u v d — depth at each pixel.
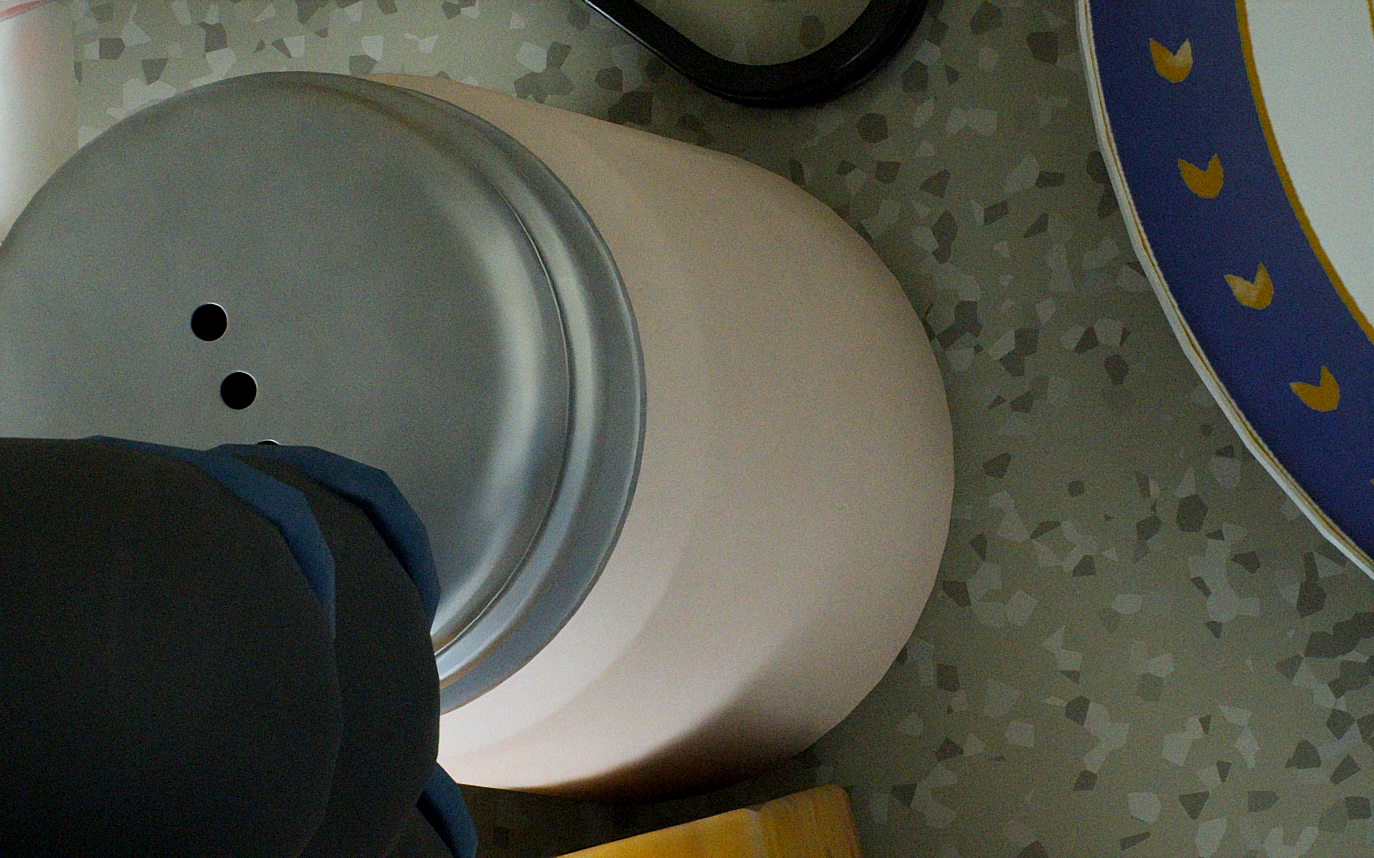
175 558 0.108
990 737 0.299
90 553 0.107
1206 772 0.295
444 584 0.197
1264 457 0.276
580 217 0.212
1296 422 0.276
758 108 0.305
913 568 0.285
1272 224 0.279
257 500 0.116
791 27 0.306
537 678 0.221
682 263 0.223
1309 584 0.294
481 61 0.312
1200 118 0.280
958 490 0.300
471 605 0.198
